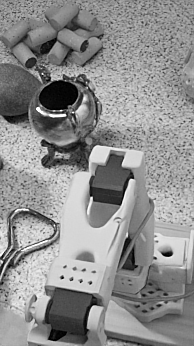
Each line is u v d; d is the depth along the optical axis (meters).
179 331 0.869
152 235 0.771
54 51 1.138
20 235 0.987
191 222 0.971
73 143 0.988
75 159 1.048
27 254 0.970
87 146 1.020
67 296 0.623
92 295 0.622
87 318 0.613
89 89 0.987
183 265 0.840
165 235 0.943
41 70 0.968
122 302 0.881
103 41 1.173
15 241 0.983
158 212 0.985
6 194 1.027
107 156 0.716
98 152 0.720
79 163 1.043
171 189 1.003
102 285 0.624
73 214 0.679
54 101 1.023
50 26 1.140
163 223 0.953
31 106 0.969
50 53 1.138
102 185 0.695
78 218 0.676
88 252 0.657
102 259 0.648
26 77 1.065
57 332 0.649
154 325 0.876
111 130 1.071
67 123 0.950
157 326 0.875
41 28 1.139
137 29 1.180
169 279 0.856
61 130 0.953
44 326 0.628
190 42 1.152
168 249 0.859
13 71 1.058
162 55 1.142
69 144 0.986
